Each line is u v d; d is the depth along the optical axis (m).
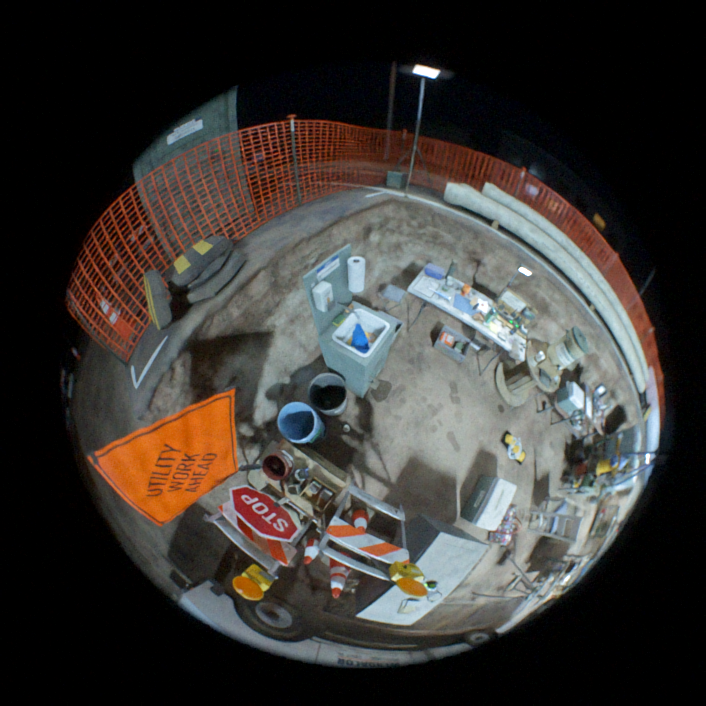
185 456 0.594
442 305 1.810
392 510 1.387
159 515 0.354
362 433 1.955
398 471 1.783
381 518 1.545
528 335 2.240
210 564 0.847
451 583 0.690
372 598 0.695
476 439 1.929
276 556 0.676
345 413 2.042
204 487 0.787
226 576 0.813
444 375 2.280
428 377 2.262
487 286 2.263
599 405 1.245
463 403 2.126
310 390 1.724
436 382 2.236
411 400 2.132
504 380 2.232
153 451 0.385
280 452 1.271
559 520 0.787
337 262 1.054
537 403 2.123
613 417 1.351
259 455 1.768
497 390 2.203
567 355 1.182
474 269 2.225
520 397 2.124
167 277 0.724
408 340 2.480
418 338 2.501
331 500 1.138
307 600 0.878
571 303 1.476
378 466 1.805
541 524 1.146
